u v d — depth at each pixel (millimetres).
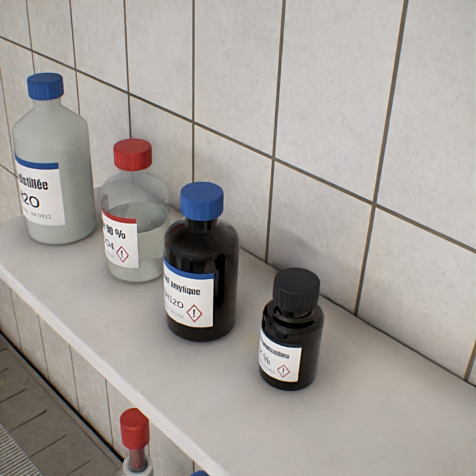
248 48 603
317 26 535
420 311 560
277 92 596
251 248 705
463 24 441
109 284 648
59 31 846
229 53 624
